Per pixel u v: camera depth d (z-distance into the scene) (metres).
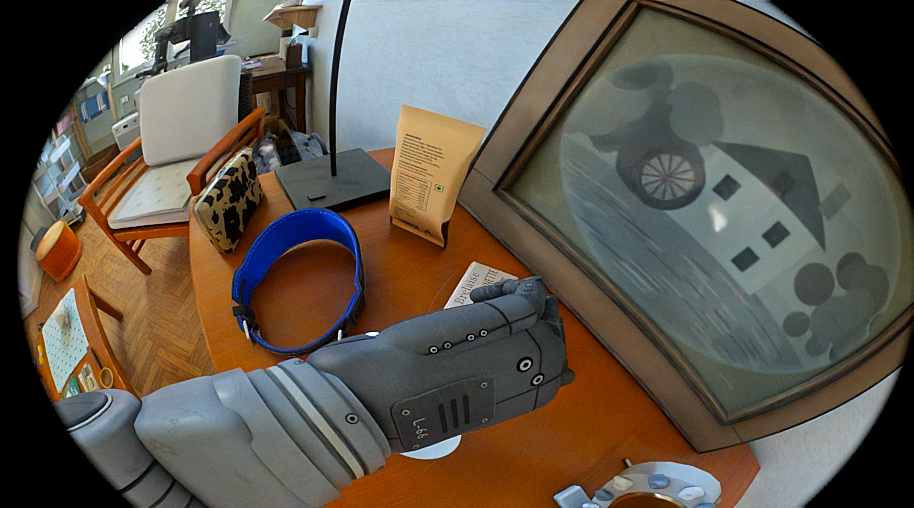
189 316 0.805
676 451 0.217
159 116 0.536
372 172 0.380
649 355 0.254
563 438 0.222
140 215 0.546
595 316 0.292
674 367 0.228
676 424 0.234
